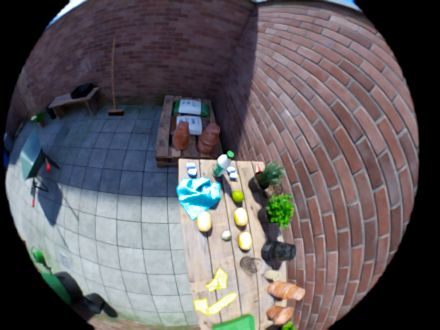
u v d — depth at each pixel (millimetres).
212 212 580
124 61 1130
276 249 434
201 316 217
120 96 1624
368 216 138
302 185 544
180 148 1314
